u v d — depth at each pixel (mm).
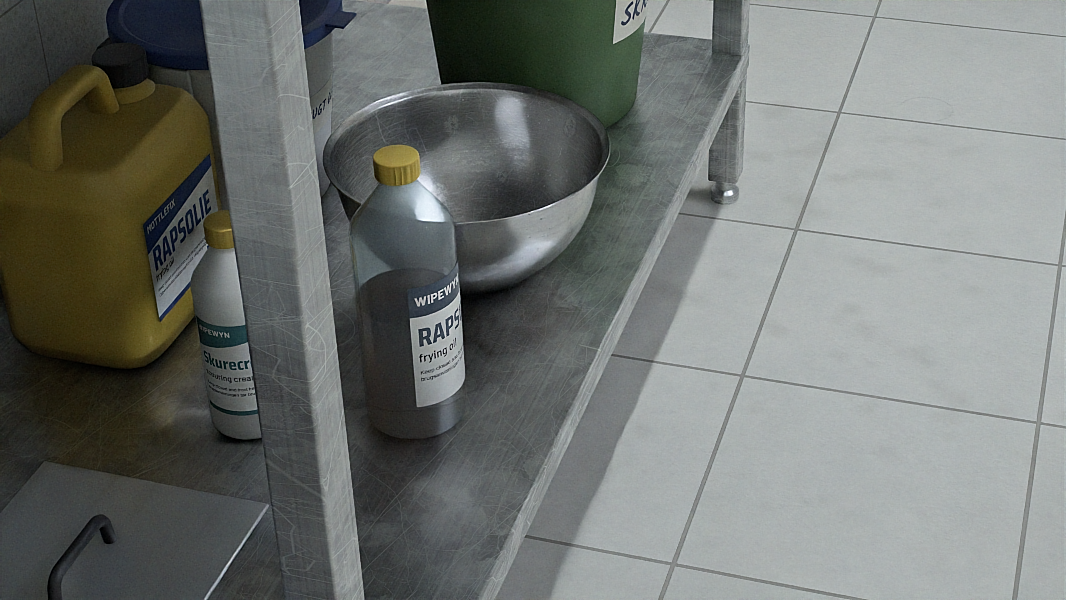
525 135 1738
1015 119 2316
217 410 1474
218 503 1411
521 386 1535
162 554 1363
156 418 1512
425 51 2078
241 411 1463
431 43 2095
